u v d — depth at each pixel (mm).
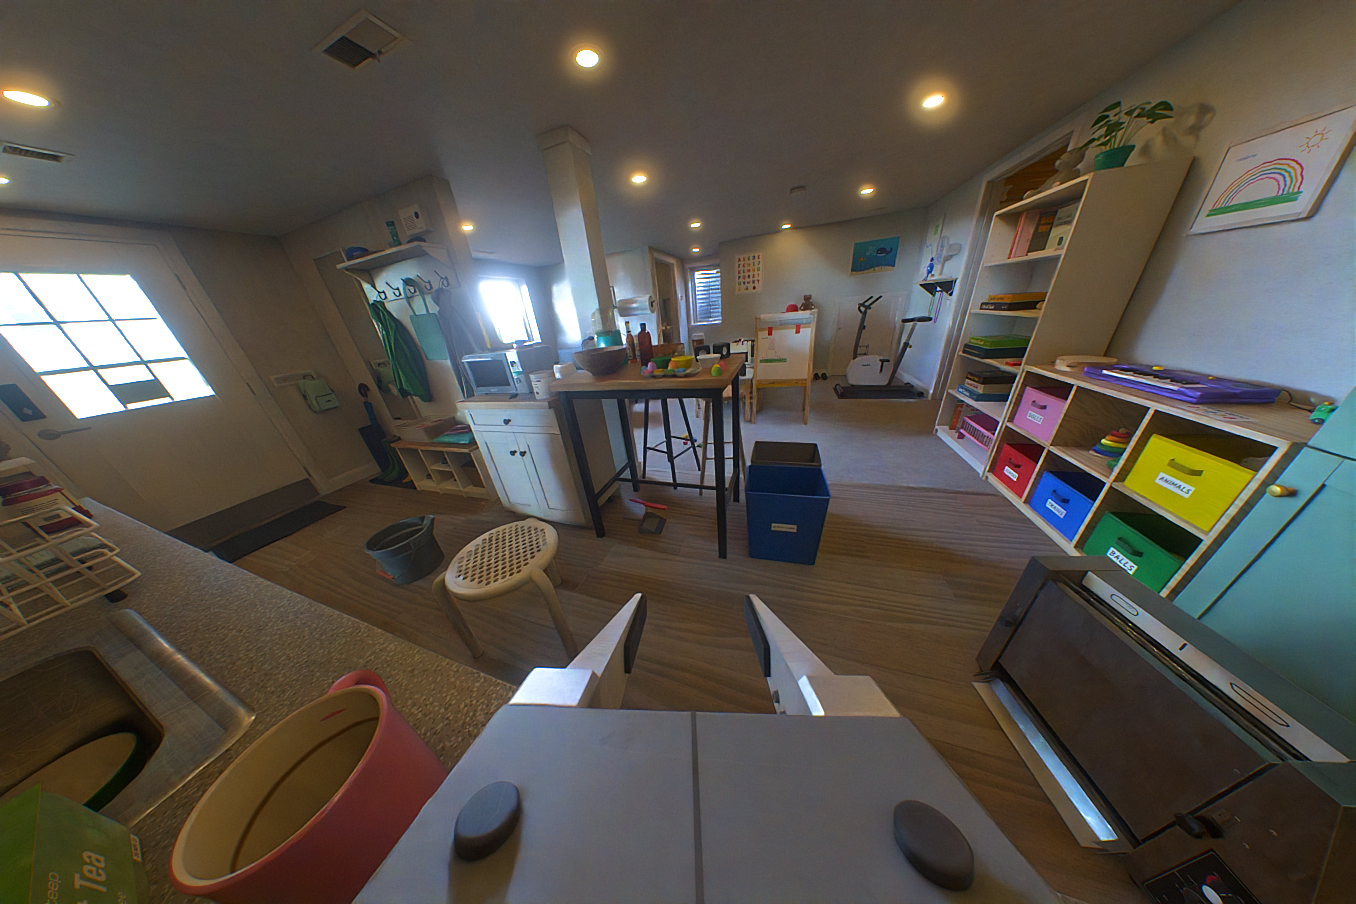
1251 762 464
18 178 1285
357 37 916
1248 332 1064
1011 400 1772
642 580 1500
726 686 1041
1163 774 566
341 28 881
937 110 1679
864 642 1127
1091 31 1197
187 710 264
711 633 1219
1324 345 900
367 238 2112
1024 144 2191
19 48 785
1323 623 696
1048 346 1620
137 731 374
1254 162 1050
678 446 2949
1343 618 670
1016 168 2331
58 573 476
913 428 2791
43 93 925
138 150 1245
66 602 367
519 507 1971
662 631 1247
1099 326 1525
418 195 1849
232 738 241
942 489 1916
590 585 1502
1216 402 988
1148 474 1087
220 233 2128
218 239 2122
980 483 1936
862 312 3566
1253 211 1052
